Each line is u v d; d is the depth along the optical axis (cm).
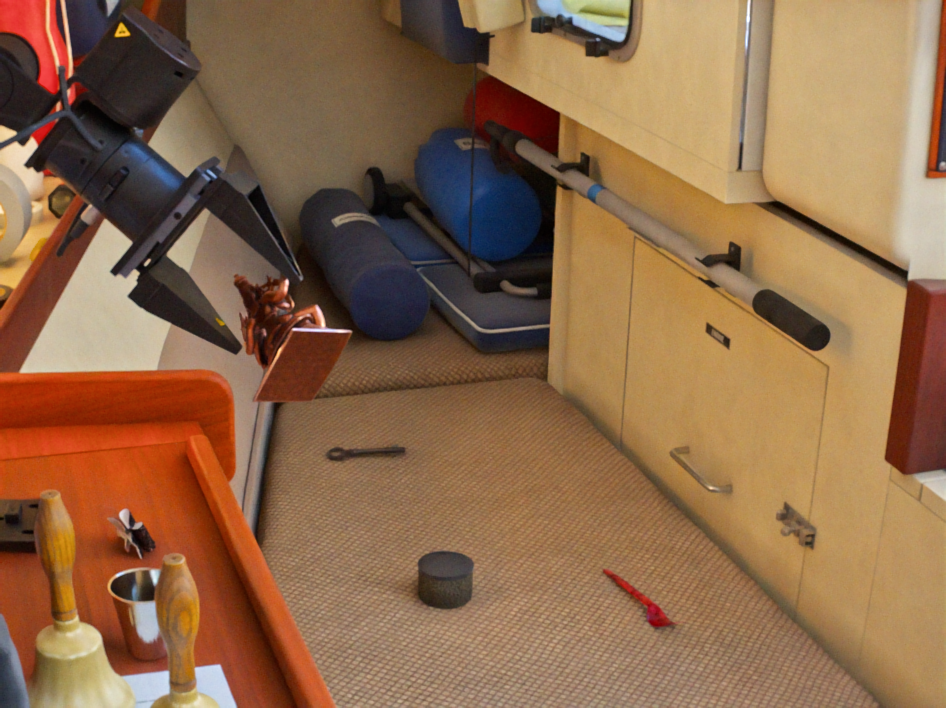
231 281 255.6
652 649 176.5
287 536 200.8
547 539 201.4
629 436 237.6
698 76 188.8
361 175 327.3
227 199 109.6
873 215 162.5
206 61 307.9
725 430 207.6
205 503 130.3
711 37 184.4
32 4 209.2
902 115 155.5
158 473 135.4
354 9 313.9
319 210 301.7
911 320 161.2
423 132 328.3
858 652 179.1
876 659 175.3
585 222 245.9
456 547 198.8
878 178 160.8
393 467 220.5
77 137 109.2
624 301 234.8
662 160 200.8
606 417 245.4
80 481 133.2
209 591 116.4
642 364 230.8
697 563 196.3
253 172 316.0
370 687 167.7
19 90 107.1
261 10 307.8
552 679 170.2
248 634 110.8
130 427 144.4
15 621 110.7
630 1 202.6
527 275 277.3
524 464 223.0
